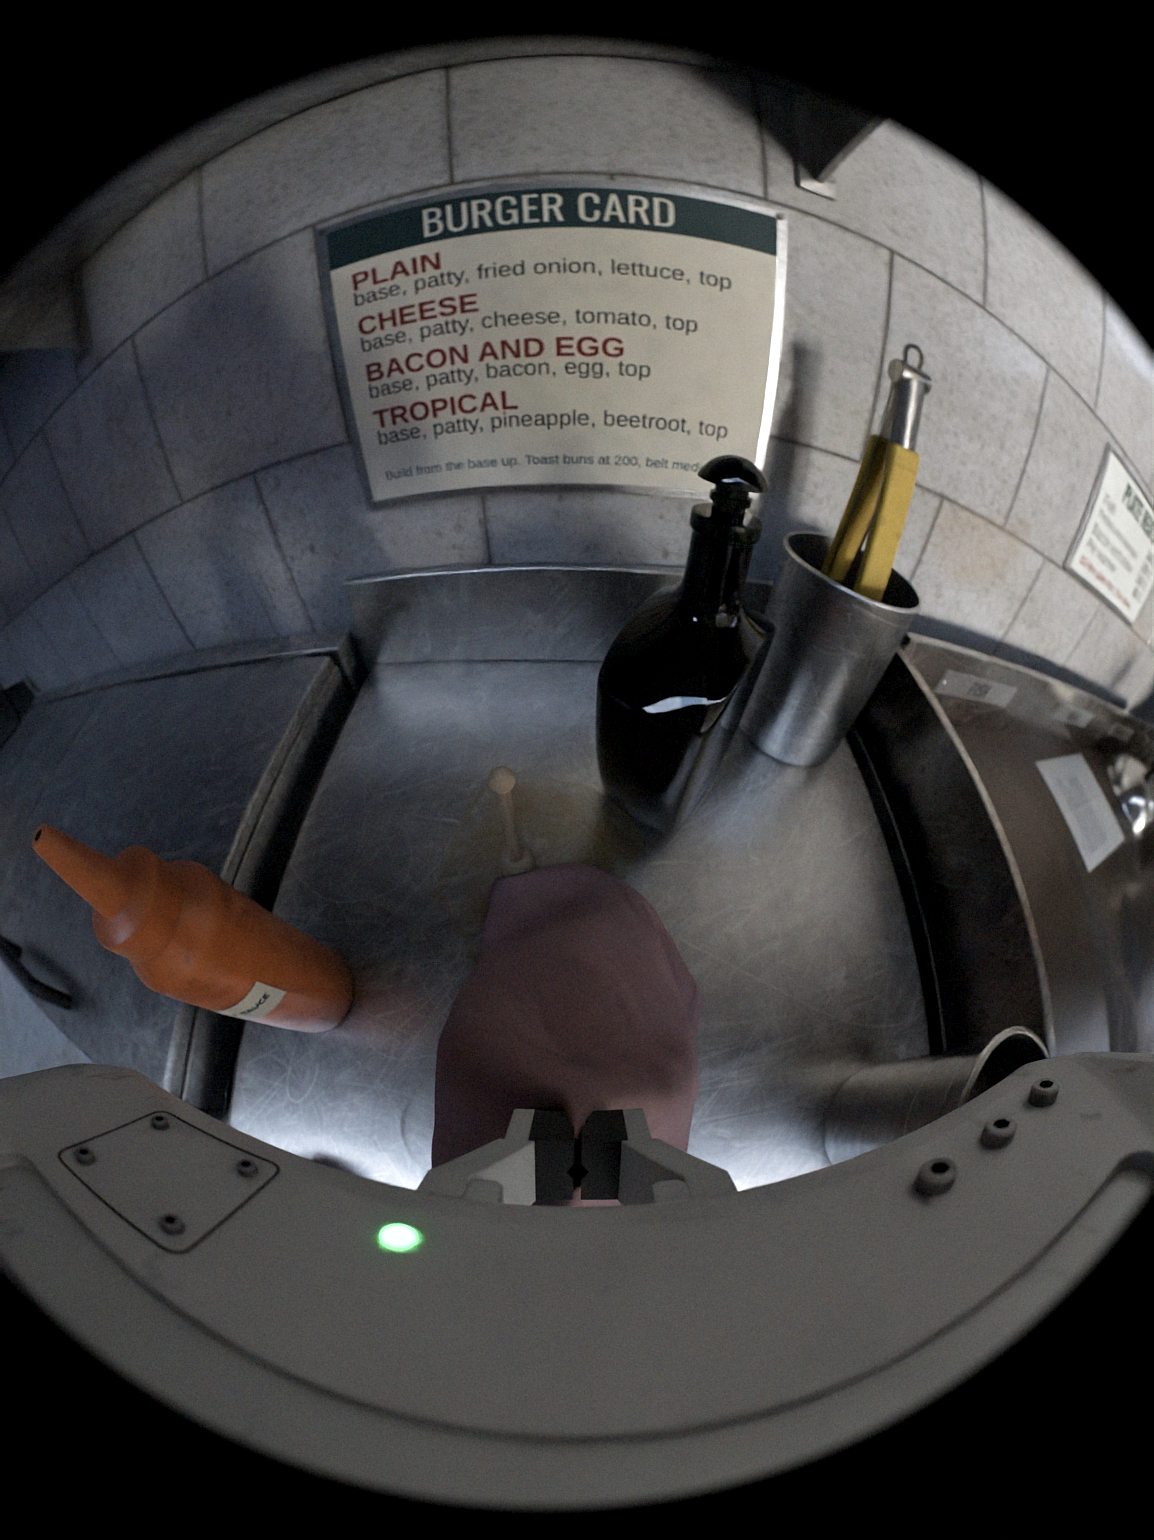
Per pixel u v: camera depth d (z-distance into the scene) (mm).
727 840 281
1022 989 122
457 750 339
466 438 244
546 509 296
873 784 326
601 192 81
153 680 379
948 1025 179
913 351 120
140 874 101
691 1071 135
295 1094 182
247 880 253
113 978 172
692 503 279
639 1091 101
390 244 111
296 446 239
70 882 74
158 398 162
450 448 250
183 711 333
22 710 475
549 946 188
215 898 128
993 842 175
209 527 284
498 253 126
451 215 97
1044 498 150
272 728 306
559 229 110
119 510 239
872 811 285
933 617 308
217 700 337
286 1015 166
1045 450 112
